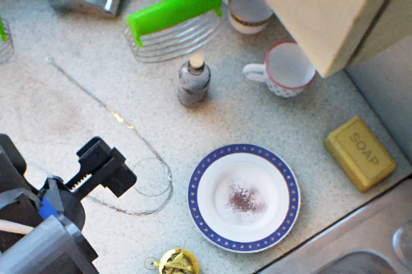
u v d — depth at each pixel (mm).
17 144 855
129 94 865
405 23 342
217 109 860
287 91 818
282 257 830
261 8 869
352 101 861
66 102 864
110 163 626
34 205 552
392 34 348
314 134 853
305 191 841
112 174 643
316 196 840
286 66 858
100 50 876
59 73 871
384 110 839
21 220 530
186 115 859
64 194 631
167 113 860
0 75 872
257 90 864
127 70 871
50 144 855
